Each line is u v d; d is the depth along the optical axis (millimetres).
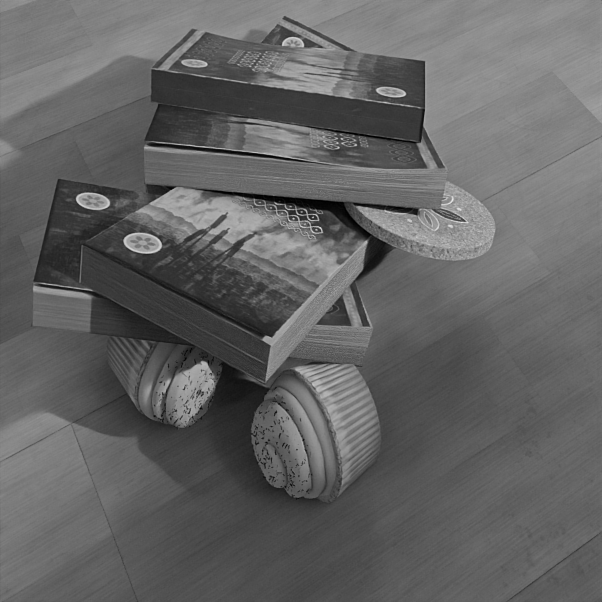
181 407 465
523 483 487
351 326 452
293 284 428
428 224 501
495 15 712
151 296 409
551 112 651
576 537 471
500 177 614
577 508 480
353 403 447
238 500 477
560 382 524
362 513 475
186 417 472
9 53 669
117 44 679
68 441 493
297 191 494
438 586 454
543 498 483
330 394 445
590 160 625
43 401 507
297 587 452
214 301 400
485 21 707
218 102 539
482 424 507
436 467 491
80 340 530
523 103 656
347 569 457
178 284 405
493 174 615
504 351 535
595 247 582
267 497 478
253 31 693
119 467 485
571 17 712
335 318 457
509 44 693
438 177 494
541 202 602
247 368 397
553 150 630
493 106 653
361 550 463
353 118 531
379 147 520
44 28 687
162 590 449
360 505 477
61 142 620
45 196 592
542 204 601
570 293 560
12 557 456
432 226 500
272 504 476
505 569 460
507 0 723
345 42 689
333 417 439
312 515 473
